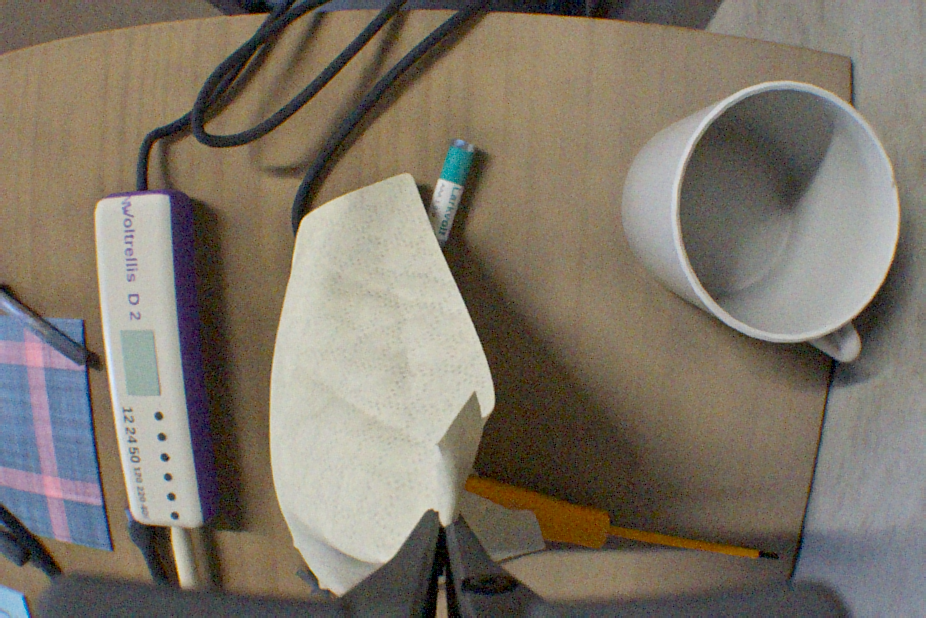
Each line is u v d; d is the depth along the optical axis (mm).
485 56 255
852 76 260
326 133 260
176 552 276
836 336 211
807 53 253
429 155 262
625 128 260
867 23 240
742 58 254
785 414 282
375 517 162
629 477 287
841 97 257
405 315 214
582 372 278
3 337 273
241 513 290
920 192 214
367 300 223
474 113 259
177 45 252
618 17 785
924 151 210
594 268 270
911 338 221
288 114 238
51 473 286
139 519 266
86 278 270
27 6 1023
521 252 269
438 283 218
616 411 282
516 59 255
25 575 300
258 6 847
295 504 204
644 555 295
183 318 253
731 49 254
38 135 257
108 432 283
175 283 248
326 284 232
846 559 253
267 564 295
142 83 255
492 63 255
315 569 249
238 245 268
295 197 261
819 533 281
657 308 274
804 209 250
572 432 283
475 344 189
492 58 255
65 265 269
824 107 189
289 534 292
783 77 255
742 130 255
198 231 267
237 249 268
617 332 275
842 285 208
